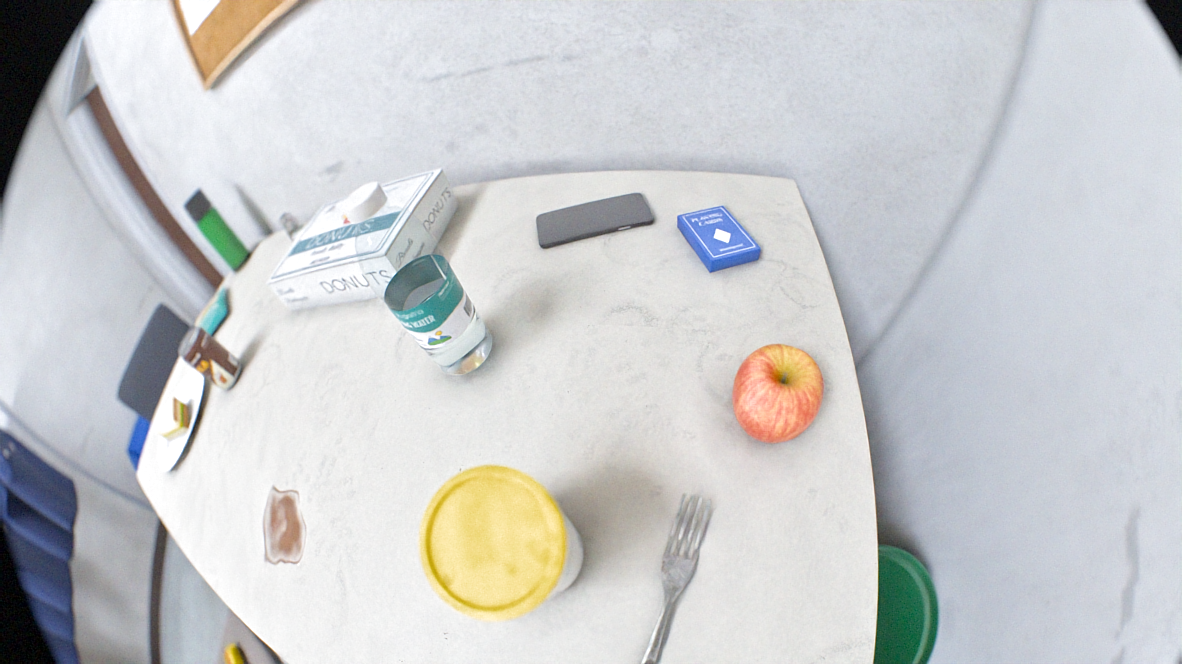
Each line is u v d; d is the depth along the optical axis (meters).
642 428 0.316
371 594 0.247
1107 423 0.162
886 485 0.738
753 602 0.230
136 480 0.732
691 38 0.365
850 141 0.444
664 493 0.285
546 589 0.163
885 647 0.476
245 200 0.601
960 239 0.486
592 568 0.258
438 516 0.188
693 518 0.272
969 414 0.472
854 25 0.286
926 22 0.232
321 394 0.371
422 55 0.388
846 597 0.219
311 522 0.284
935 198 0.473
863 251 0.625
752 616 0.225
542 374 0.355
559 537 0.177
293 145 0.494
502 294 0.418
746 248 0.395
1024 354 0.338
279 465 0.322
